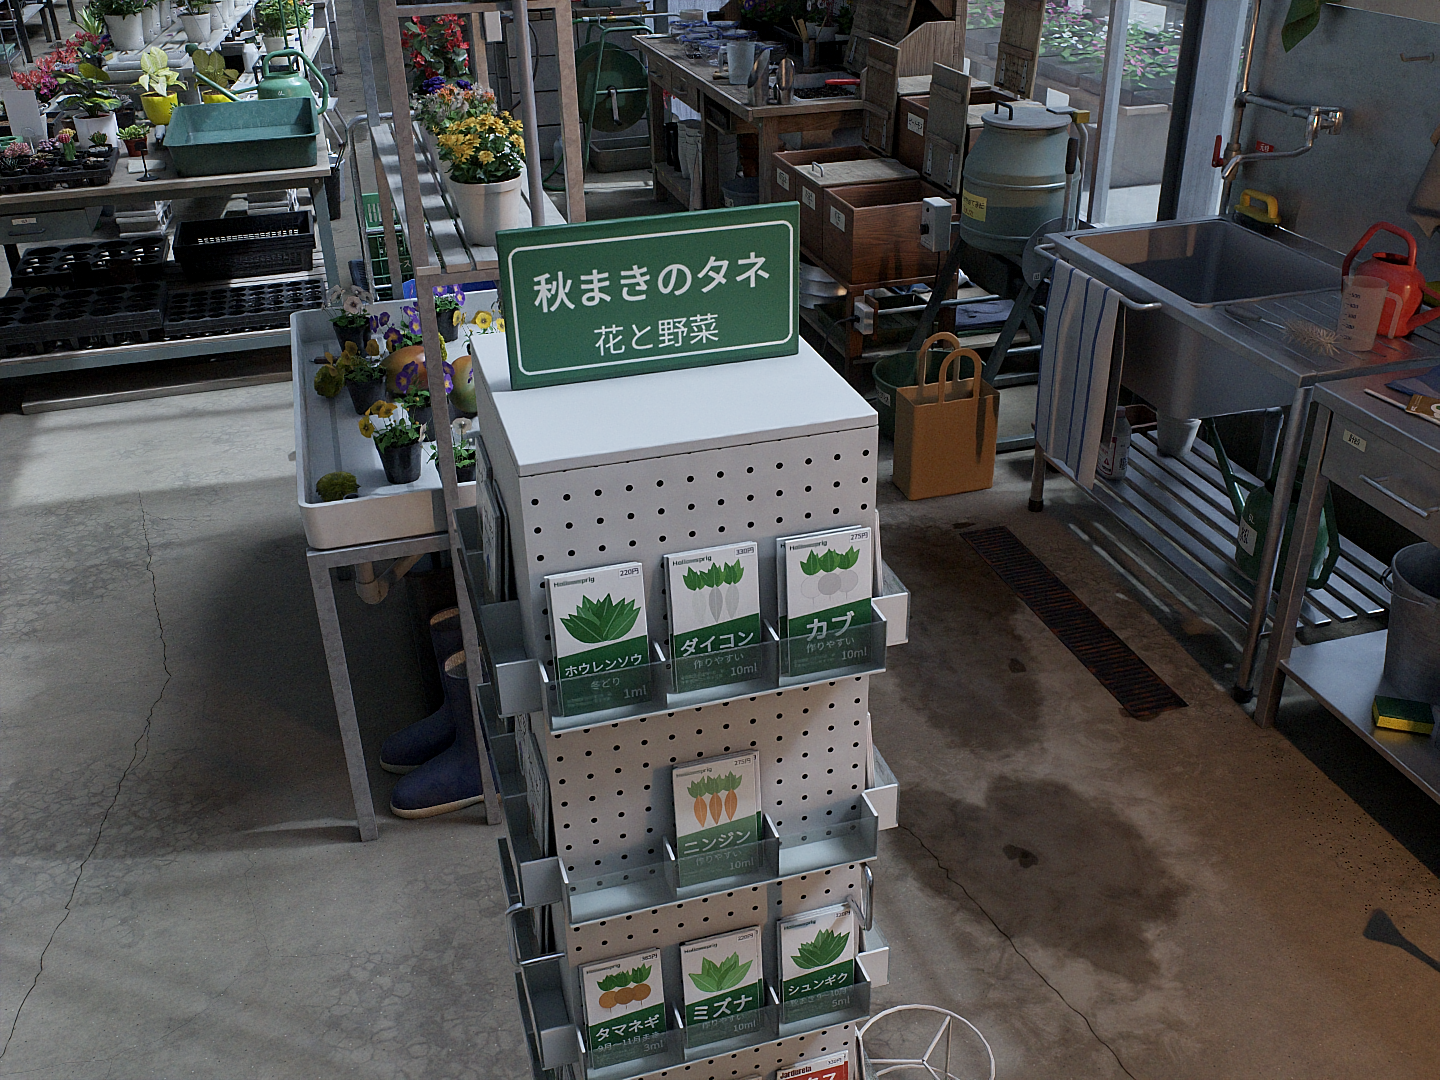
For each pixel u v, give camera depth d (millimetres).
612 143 7667
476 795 2769
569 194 2186
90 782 2872
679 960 1320
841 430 1096
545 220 2397
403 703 3101
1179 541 3318
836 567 1138
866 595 1157
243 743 2982
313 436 2791
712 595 1122
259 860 2649
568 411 1113
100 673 3235
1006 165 3909
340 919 2504
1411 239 2754
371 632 3370
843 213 4393
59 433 4489
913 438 3842
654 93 6646
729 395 1136
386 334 2966
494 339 1266
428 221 2415
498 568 1192
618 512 1072
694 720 1189
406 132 2070
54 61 7780
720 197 6168
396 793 2736
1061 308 3328
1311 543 2737
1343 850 2611
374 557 2411
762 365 1194
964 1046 2222
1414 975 2335
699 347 1183
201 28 6919
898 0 5124
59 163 4387
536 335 1136
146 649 3323
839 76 5586
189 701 3126
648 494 1072
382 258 4941
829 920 1340
